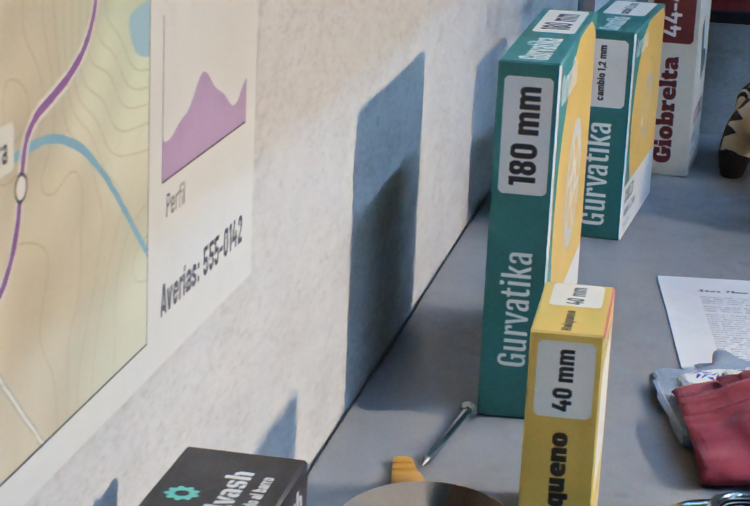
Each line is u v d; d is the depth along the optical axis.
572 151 1.011
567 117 0.967
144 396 0.642
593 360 0.783
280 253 0.809
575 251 1.088
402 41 1.033
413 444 0.929
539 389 0.791
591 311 0.811
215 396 0.730
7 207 0.502
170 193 0.641
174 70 0.632
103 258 0.581
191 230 0.669
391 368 1.033
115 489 0.621
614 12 1.337
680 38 1.452
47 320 0.539
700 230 1.330
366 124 0.960
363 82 0.943
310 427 0.901
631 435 0.951
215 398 0.730
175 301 0.659
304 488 0.614
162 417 0.664
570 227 1.043
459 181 1.282
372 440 0.932
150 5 0.601
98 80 0.561
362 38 0.930
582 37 1.003
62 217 0.543
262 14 0.742
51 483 0.561
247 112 0.727
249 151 0.736
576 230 1.081
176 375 0.676
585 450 0.794
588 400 0.788
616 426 0.963
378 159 0.999
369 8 0.939
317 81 0.845
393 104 1.025
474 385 1.012
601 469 0.908
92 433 0.587
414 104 1.087
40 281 0.530
